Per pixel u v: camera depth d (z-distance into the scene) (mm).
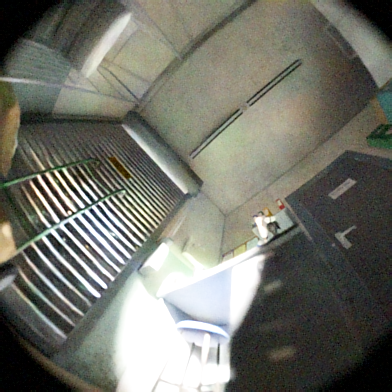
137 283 1008
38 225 678
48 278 569
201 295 909
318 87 1962
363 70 1608
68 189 996
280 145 2449
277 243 665
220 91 2341
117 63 1397
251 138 2515
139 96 2290
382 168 953
